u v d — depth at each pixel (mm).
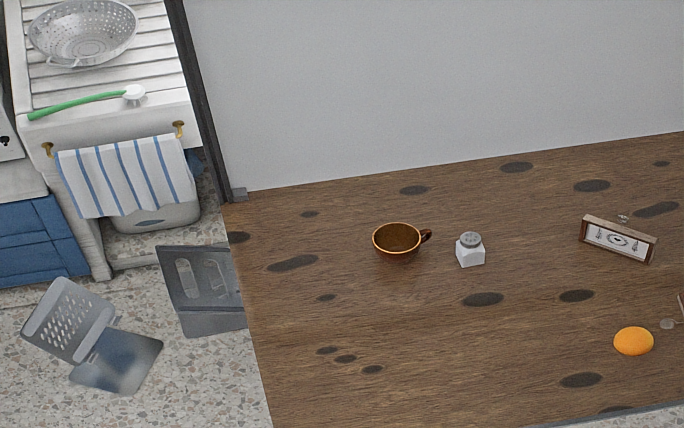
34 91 3003
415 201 2896
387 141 2844
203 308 3428
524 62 2663
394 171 2952
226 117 2673
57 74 3041
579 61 2688
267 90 2614
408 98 2714
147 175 3077
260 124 2714
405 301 2732
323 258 2810
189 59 2453
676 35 2655
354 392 2600
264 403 3409
